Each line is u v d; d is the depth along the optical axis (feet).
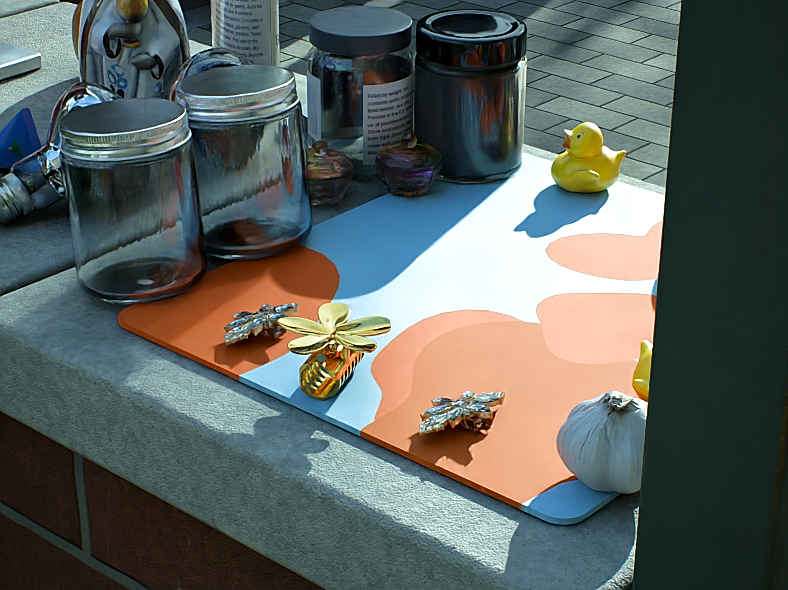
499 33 3.621
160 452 2.912
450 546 2.517
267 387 2.902
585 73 12.706
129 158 3.050
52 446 3.328
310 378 2.891
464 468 2.678
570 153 3.641
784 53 1.867
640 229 3.502
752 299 2.000
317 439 2.780
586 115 11.910
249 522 2.807
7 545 3.573
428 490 2.647
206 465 2.836
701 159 1.984
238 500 2.808
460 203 3.614
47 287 3.269
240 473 2.780
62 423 3.090
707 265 2.027
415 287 3.252
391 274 3.302
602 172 3.627
